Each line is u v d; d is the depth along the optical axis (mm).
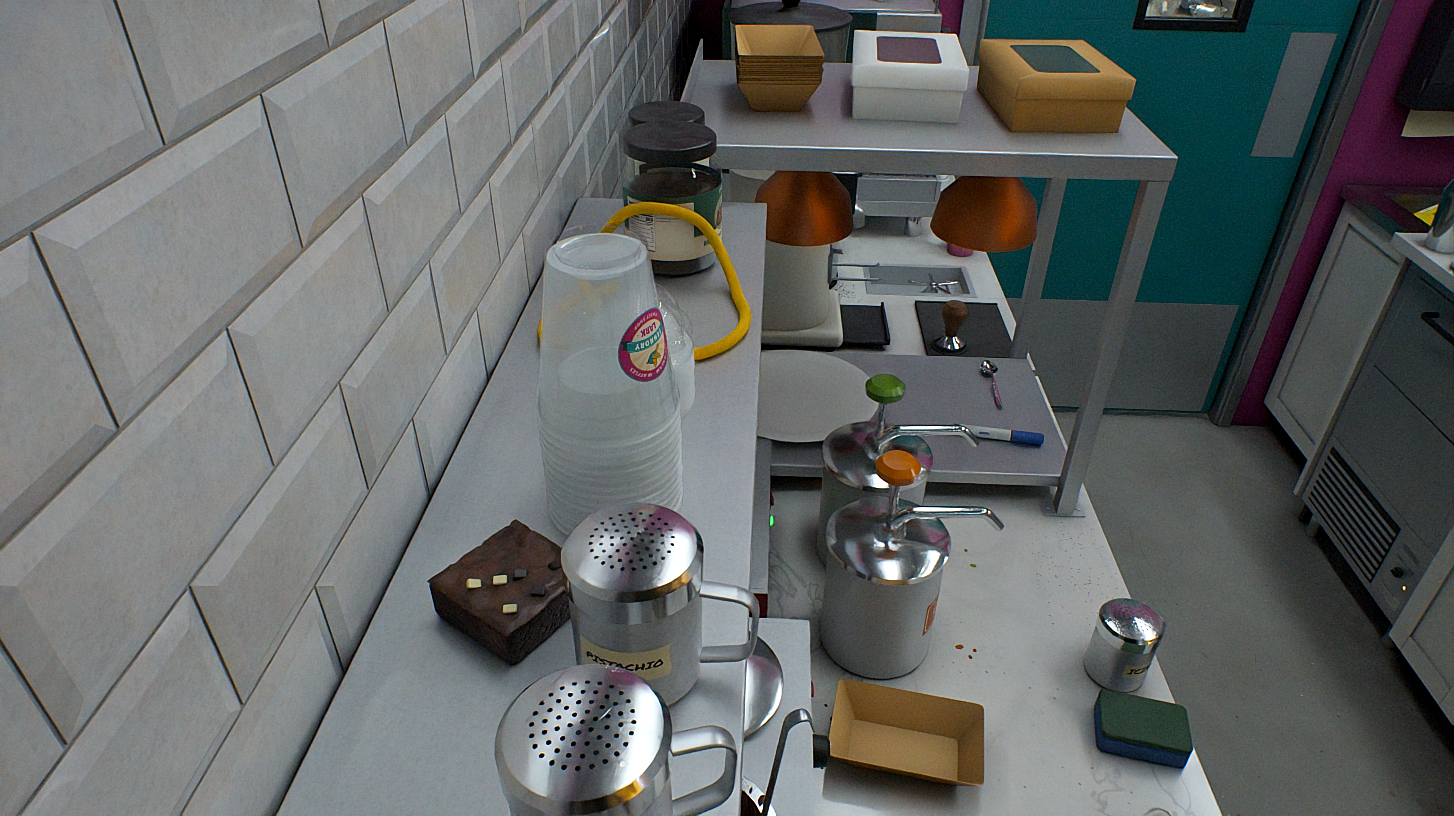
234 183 395
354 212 514
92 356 319
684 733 407
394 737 480
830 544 1059
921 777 991
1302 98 2578
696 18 2504
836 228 1279
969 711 1043
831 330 1730
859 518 1086
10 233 283
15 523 288
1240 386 3055
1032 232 1281
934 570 1027
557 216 998
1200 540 2676
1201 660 2310
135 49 335
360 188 522
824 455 1198
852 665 1114
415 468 614
